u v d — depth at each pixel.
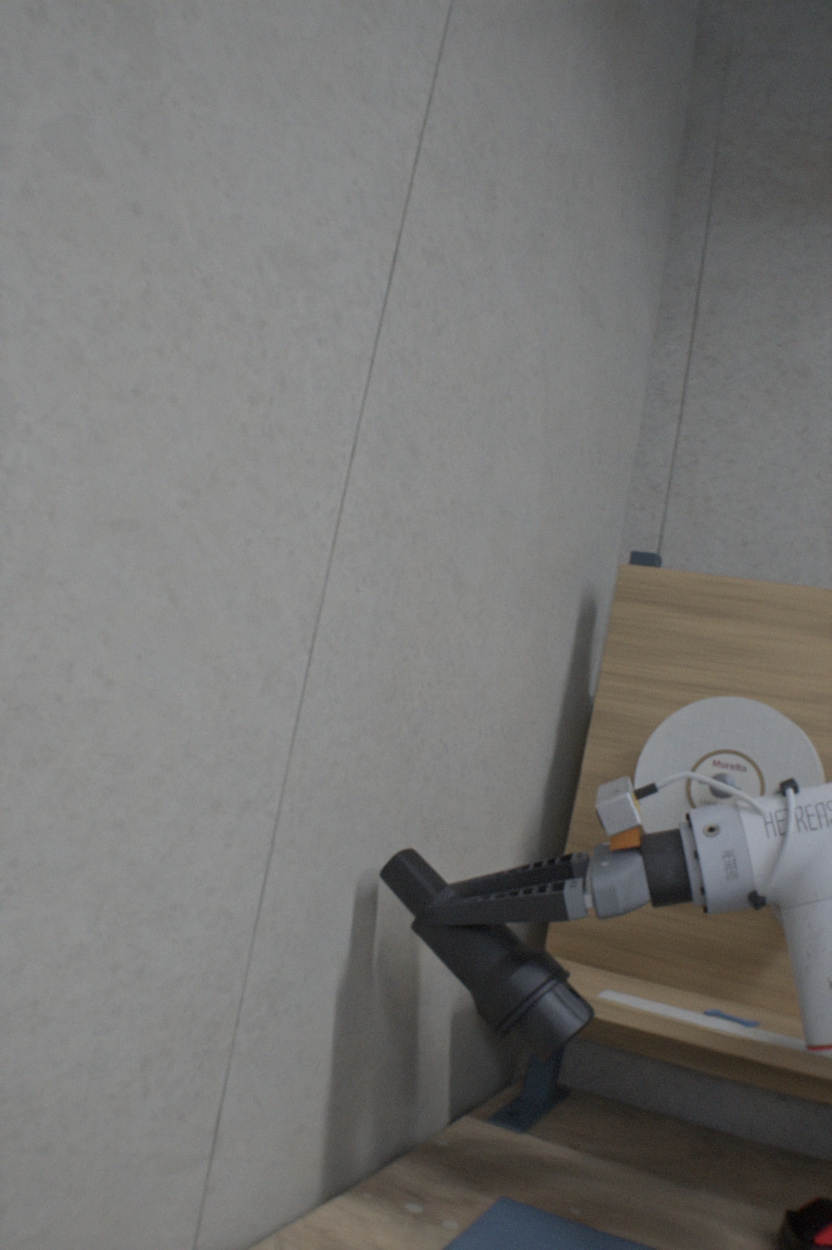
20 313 0.447
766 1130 1.095
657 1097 1.158
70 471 0.489
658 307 1.310
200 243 0.543
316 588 0.696
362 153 0.665
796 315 1.225
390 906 0.864
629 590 1.130
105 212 0.480
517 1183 0.893
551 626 1.109
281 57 0.574
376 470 0.742
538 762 1.136
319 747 0.728
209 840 0.630
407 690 0.834
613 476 1.229
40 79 0.429
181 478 0.561
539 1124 1.054
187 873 0.615
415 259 0.747
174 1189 0.642
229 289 0.571
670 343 1.296
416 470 0.795
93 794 0.535
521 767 1.091
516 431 0.953
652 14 1.163
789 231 1.243
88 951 0.545
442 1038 1.013
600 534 1.214
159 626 0.563
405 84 0.698
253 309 0.592
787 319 1.230
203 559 0.588
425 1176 0.878
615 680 1.122
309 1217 0.762
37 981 0.513
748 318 1.253
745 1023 0.916
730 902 0.707
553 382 1.018
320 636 0.709
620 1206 0.872
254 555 0.630
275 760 0.682
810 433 1.198
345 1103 0.845
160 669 0.569
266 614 0.650
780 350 1.229
